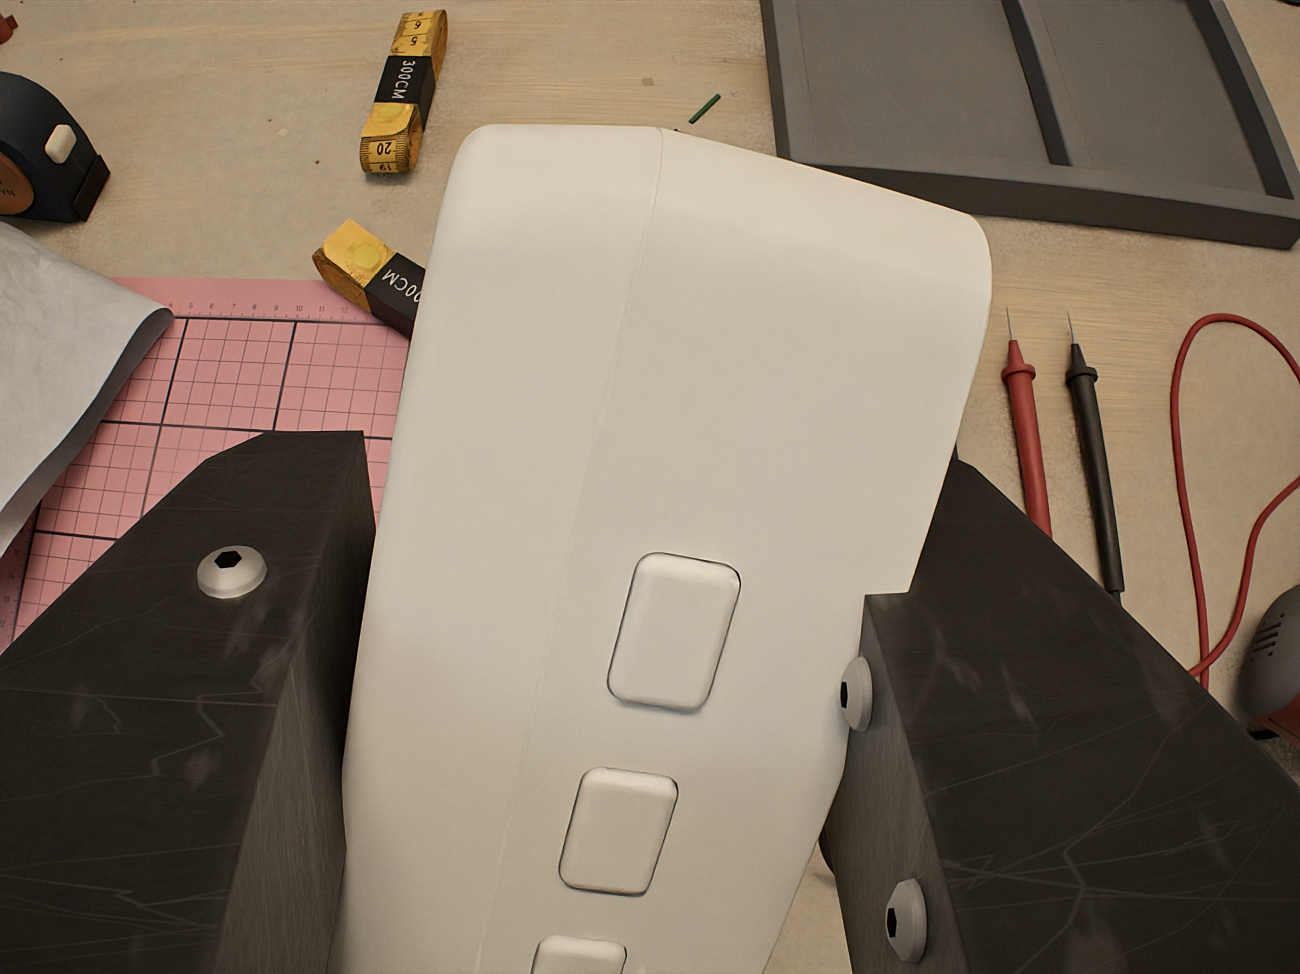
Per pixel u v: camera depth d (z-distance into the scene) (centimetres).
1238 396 43.0
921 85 47.8
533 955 8.8
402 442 7.8
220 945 5.3
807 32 48.8
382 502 8.1
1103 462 40.1
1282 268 46.2
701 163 7.5
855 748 8.3
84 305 38.6
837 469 7.9
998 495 9.4
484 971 8.8
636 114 46.9
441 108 46.6
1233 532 40.3
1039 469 39.8
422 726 8.3
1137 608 38.8
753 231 7.4
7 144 37.6
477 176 7.5
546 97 47.1
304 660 7.7
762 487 7.8
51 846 5.6
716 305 7.4
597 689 8.1
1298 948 5.2
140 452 38.8
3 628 35.6
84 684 6.9
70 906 5.3
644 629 7.9
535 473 7.7
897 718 7.1
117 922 5.3
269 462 9.4
